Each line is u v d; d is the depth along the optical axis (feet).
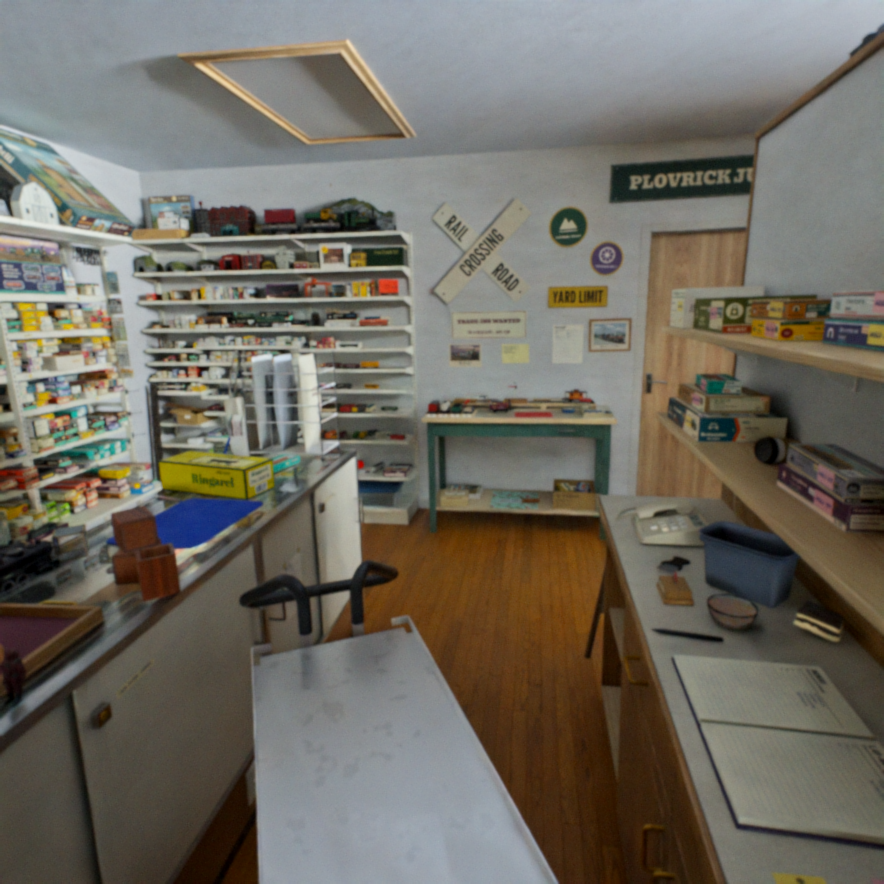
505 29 7.446
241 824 5.740
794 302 3.735
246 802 5.825
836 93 4.658
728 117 11.340
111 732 3.967
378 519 14.437
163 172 14.608
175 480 7.100
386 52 8.021
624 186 13.007
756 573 4.495
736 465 4.553
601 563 11.996
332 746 3.135
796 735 3.140
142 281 14.861
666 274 13.626
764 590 4.475
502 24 7.314
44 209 10.155
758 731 3.168
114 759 4.004
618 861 5.694
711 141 12.588
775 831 2.633
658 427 14.429
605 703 7.325
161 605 4.447
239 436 7.901
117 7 6.823
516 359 14.247
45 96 9.589
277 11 6.907
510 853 2.519
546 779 6.642
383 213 13.610
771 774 2.890
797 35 7.960
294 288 14.522
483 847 2.548
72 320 11.475
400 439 14.456
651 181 12.902
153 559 4.433
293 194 14.220
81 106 10.036
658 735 3.877
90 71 8.597
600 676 8.409
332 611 8.168
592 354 13.944
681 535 5.578
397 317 14.481
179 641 4.677
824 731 3.171
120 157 13.307
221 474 6.800
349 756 3.063
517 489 14.991
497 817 2.689
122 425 12.745
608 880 5.516
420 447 15.153
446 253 13.956
